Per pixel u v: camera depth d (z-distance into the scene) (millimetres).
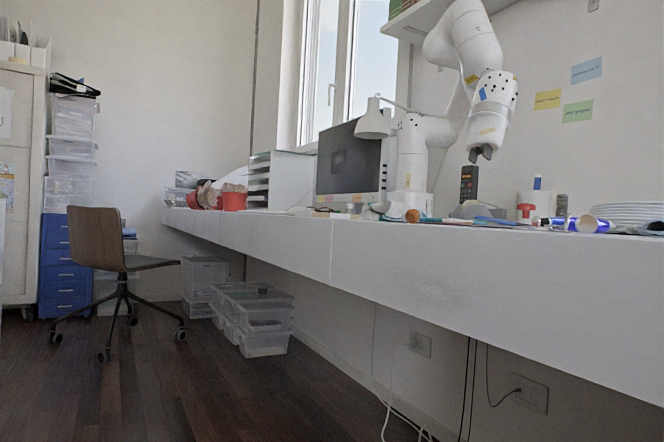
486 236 440
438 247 504
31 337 2247
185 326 2612
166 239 3284
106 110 3041
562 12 1088
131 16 3094
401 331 1628
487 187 1283
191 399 1617
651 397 302
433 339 1467
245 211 1607
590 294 343
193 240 3386
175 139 3284
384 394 1693
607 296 332
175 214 2544
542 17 1139
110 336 1941
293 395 1702
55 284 2568
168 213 2852
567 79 1069
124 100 3095
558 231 506
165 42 3217
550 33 1116
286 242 936
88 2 2956
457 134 1047
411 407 1543
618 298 325
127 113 3109
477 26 809
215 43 3403
